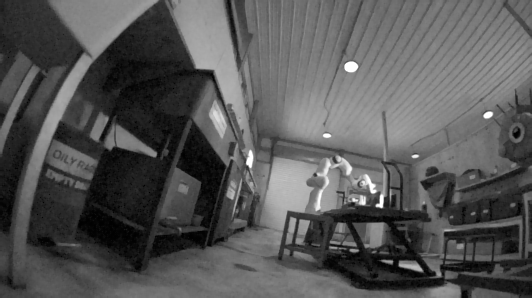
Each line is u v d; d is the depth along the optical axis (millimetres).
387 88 3917
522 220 749
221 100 1058
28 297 134
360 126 5734
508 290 171
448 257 1779
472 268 625
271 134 7906
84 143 480
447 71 2790
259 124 7325
